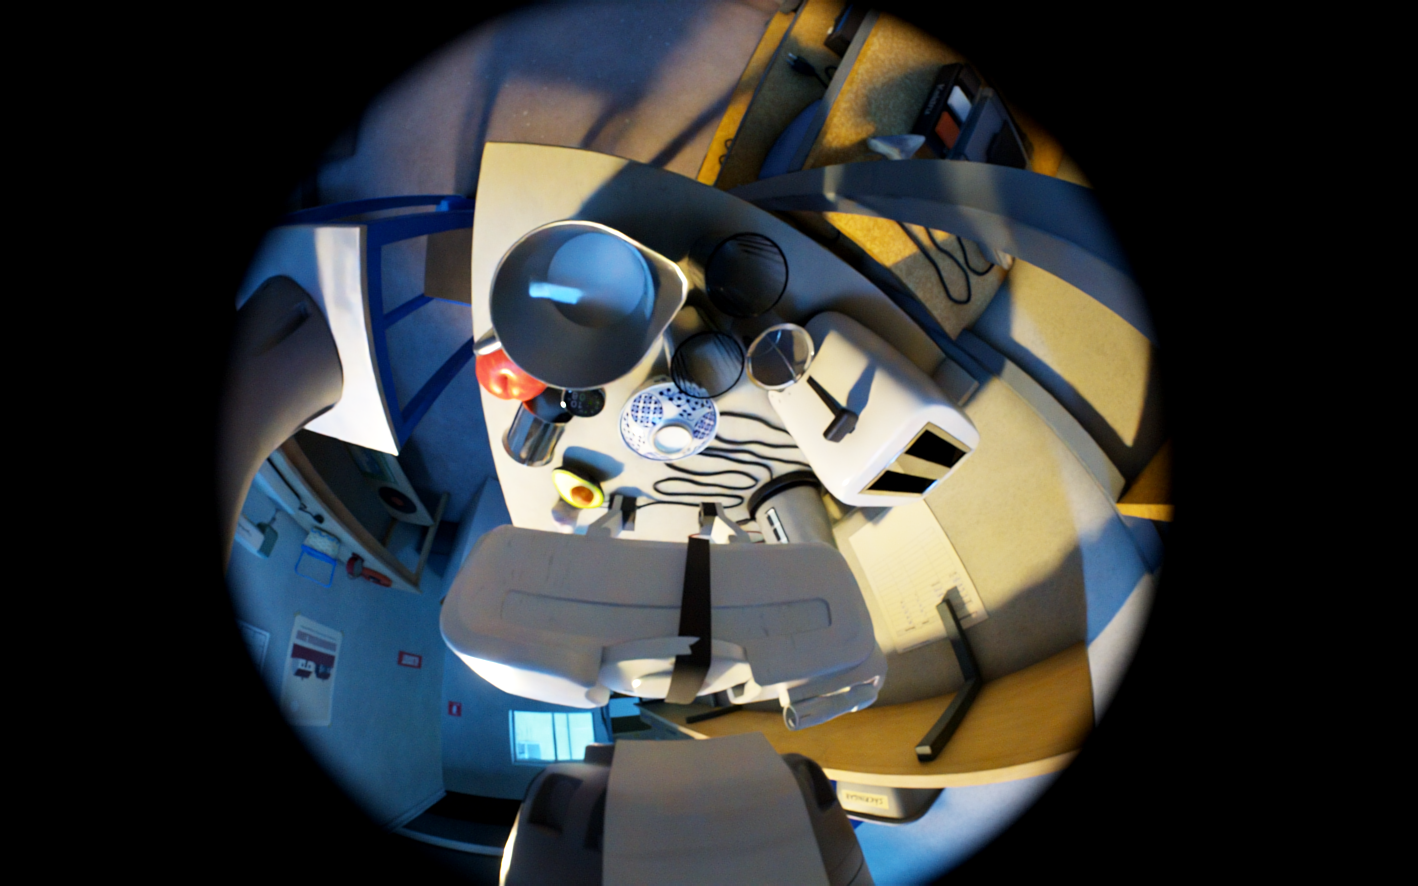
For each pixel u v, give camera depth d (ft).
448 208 1.399
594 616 0.302
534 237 0.365
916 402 0.575
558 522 1.433
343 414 0.742
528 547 0.364
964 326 1.033
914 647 1.185
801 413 0.944
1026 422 0.792
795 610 0.345
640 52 0.924
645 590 0.343
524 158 0.409
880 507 1.696
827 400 0.816
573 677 0.209
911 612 1.288
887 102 0.303
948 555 1.157
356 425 0.817
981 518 1.008
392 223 0.448
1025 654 0.550
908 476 1.064
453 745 5.087
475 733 5.978
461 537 4.676
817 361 0.874
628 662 0.235
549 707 8.269
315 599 1.556
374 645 2.750
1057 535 0.578
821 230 1.647
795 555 0.433
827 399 0.817
